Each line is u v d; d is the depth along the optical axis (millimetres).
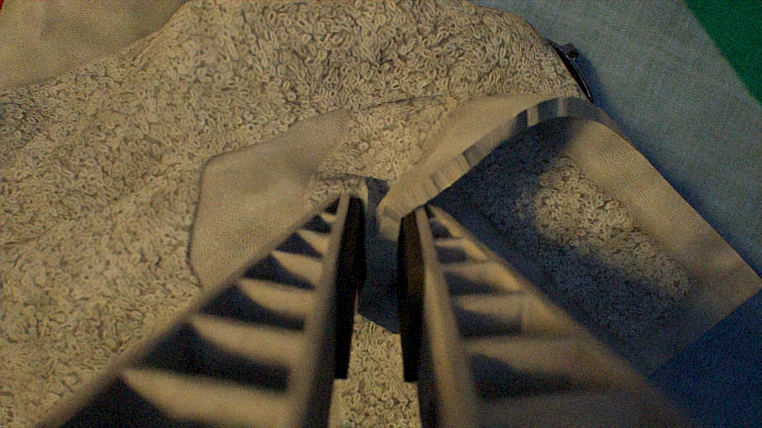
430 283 68
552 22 156
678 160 156
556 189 128
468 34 116
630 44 157
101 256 106
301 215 102
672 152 156
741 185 157
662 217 131
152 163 119
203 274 105
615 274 138
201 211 101
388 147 110
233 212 100
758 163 157
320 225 92
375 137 111
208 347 55
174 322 54
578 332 56
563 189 128
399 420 124
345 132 112
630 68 157
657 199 129
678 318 142
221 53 113
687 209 131
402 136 109
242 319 65
